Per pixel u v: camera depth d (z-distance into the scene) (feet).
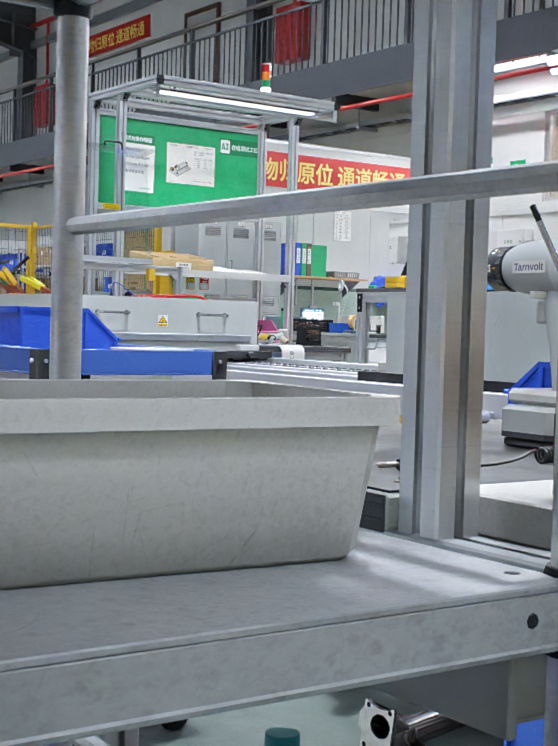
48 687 1.480
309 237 41.007
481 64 2.713
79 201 3.589
